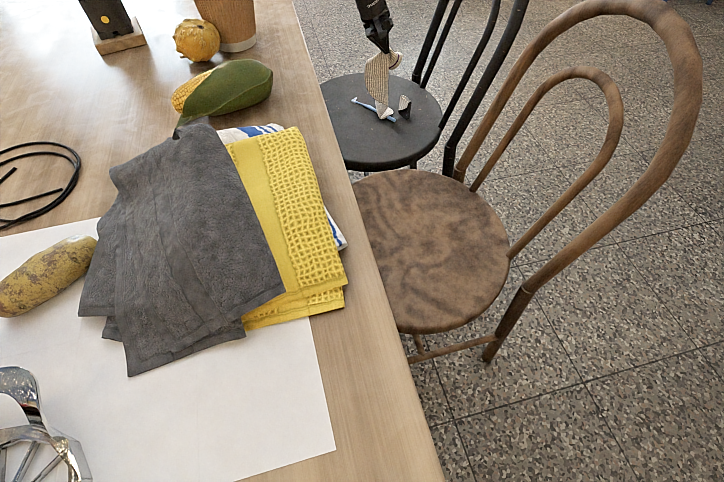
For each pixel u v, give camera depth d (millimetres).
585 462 908
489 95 1791
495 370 1038
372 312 341
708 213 1366
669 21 430
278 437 281
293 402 296
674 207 1383
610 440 936
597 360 1054
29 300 324
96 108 519
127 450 276
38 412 256
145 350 313
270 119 504
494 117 743
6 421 287
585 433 946
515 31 685
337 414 291
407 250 737
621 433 945
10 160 456
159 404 295
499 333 868
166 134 486
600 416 969
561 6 2353
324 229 349
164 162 346
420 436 282
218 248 311
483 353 1034
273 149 383
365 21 752
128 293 320
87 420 288
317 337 327
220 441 280
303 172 367
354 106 1007
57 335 328
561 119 1685
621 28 2188
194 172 329
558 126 1656
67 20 674
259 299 310
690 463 905
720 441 933
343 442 280
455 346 878
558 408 980
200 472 268
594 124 1665
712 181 1462
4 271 366
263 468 270
